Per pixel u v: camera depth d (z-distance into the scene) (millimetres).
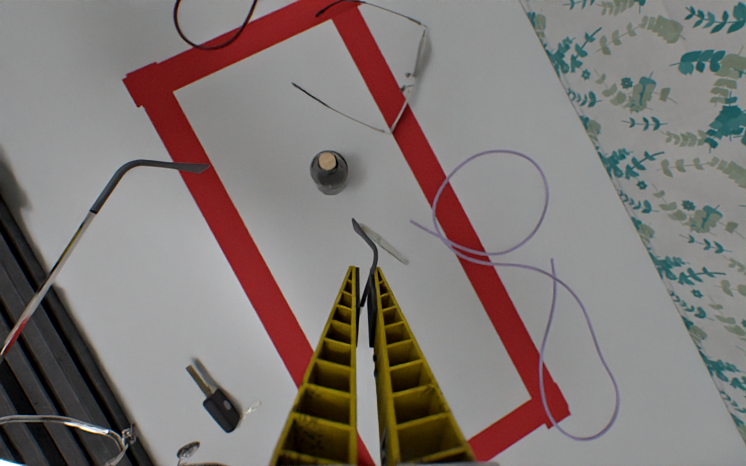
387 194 410
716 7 268
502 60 433
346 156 405
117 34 380
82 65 374
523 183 431
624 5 328
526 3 431
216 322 382
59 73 371
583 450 429
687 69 307
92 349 367
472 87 427
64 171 369
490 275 421
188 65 387
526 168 432
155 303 375
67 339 349
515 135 431
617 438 434
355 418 89
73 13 375
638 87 355
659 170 378
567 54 413
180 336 377
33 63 369
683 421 446
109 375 368
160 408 373
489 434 415
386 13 417
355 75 410
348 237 403
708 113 309
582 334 433
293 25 403
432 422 92
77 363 350
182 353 377
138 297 374
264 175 393
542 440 423
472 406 414
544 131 436
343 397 96
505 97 431
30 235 363
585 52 390
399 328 127
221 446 379
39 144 367
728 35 270
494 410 417
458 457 84
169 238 379
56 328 348
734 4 258
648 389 442
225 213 387
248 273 388
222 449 379
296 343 391
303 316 394
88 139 373
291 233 395
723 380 439
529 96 435
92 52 376
